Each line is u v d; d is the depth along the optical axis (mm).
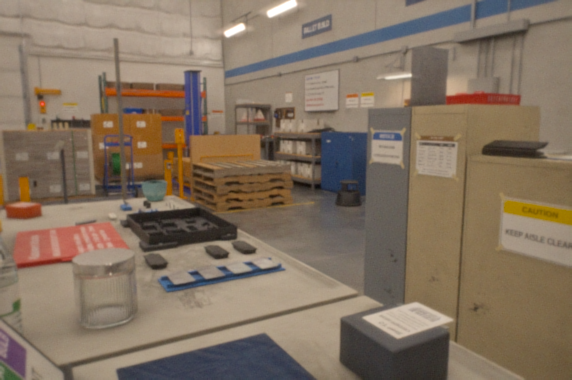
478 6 5548
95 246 1277
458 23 5824
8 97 10456
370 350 614
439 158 2367
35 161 6484
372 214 2888
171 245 1303
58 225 1605
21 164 6401
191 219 1686
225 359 692
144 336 769
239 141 7309
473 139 2238
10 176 6352
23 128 10685
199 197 6996
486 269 2167
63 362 686
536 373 1980
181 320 831
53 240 1343
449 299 2382
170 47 12111
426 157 2446
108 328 799
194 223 1619
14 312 719
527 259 1978
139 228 1403
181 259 1202
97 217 1739
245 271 1058
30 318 841
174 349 725
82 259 806
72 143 6697
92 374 653
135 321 827
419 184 2510
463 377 643
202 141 6995
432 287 2481
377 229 2855
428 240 2482
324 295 950
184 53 12355
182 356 701
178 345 738
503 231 2068
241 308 884
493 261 2130
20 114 10618
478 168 2164
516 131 2406
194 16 12369
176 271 1057
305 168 8311
